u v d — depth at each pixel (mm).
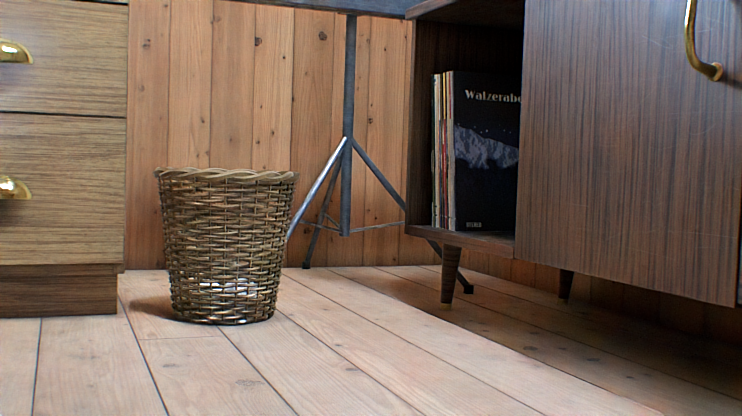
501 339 1363
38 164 1343
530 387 1067
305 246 2191
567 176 1131
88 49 1361
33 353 1152
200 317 1390
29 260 1347
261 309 1423
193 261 1377
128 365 1106
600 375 1143
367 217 2254
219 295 1376
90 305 1439
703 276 889
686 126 916
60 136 1353
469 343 1322
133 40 1987
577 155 1109
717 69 867
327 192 1985
